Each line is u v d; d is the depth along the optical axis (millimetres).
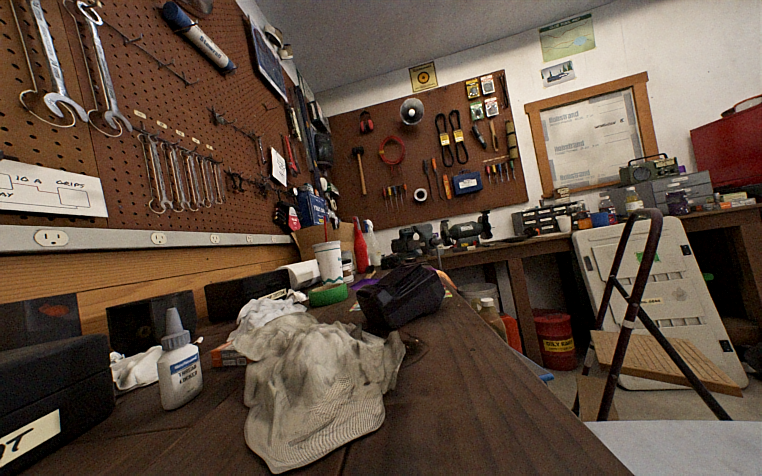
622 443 215
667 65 1896
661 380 753
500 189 2035
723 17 1855
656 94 1904
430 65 2137
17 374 189
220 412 204
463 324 291
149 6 707
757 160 1572
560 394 1352
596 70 1958
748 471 189
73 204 446
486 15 1809
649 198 1556
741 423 223
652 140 1891
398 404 171
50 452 200
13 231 376
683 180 1511
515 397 158
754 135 1567
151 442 185
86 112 509
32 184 408
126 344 425
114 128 523
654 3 1909
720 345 1270
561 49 1991
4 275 379
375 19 1670
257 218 999
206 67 877
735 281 1500
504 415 145
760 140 1550
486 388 171
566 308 1990
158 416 218
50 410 201
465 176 2012
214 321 597
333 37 1746
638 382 1301
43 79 465
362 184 2142
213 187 794
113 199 520
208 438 175
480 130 2056
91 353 228
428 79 2139
